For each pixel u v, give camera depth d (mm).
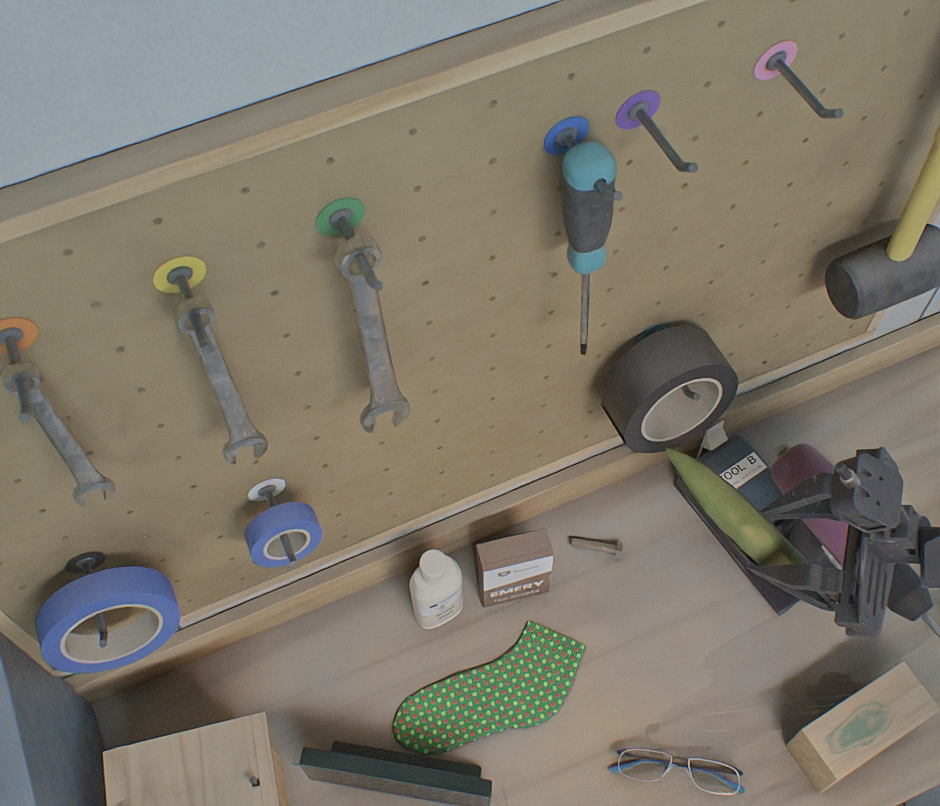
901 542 893
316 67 642
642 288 959
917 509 1305
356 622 1252
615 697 1209
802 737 1128
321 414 907
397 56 656
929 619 1062
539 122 724
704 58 742
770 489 1248
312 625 1251
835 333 1219
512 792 1165
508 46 658
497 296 873
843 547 1084
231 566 1065
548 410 1077
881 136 919
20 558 895
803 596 967
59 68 572
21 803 888
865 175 961
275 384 844
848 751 1110
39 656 1046
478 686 1211
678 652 1231
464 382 963
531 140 736
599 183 717
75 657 947
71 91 586
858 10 769
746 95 795
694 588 1265
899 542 894
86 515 883
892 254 987
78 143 616
